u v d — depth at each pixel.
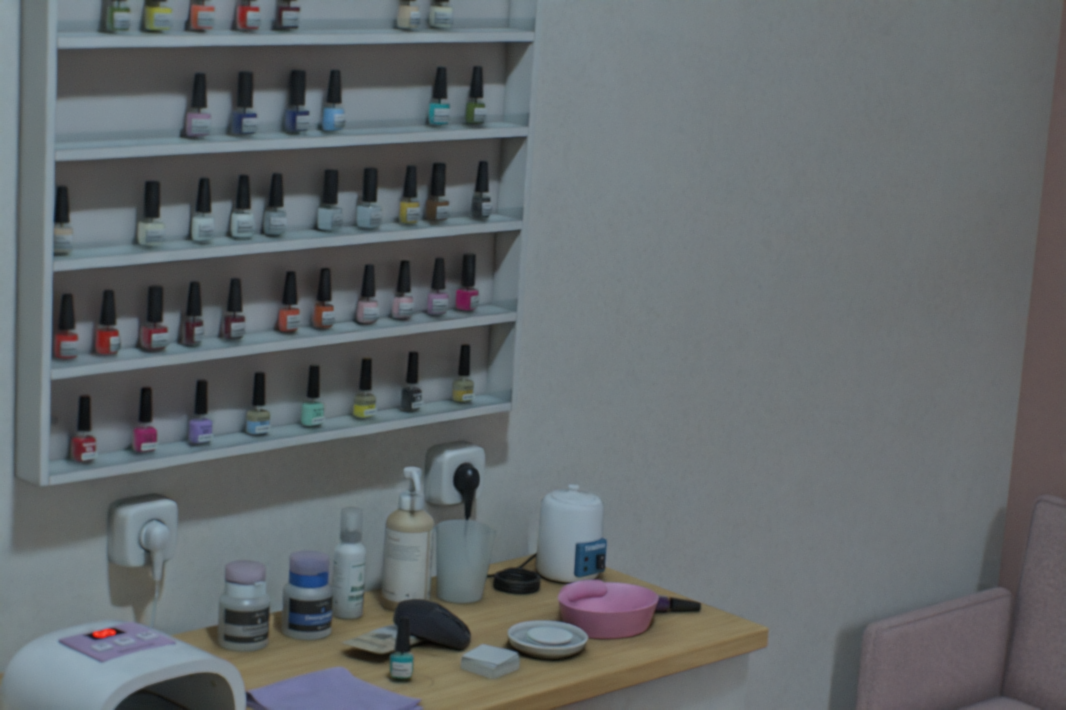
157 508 2.768
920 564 3.956
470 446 3.122
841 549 3.791
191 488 2.844
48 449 2.620
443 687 2.730
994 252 3.922
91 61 2.617
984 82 3.805
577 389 3.283
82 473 2.658
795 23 3.449
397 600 2.977
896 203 3.707
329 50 2.848
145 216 2.678
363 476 3.036
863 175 3.634
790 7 3.434
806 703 3.810
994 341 3.975
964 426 3.964
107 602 2.791
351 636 2.882
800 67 3.477
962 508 4.009
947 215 3.808
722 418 3.516
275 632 2.879
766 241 3.504
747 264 3.484
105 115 2.644
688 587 3.541
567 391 3.270
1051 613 3.956
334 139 2.815
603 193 3.240
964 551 4.040
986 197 3.874
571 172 3.188
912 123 3.694
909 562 3.932
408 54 2.936
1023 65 3.871
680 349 3.418
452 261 3.060
